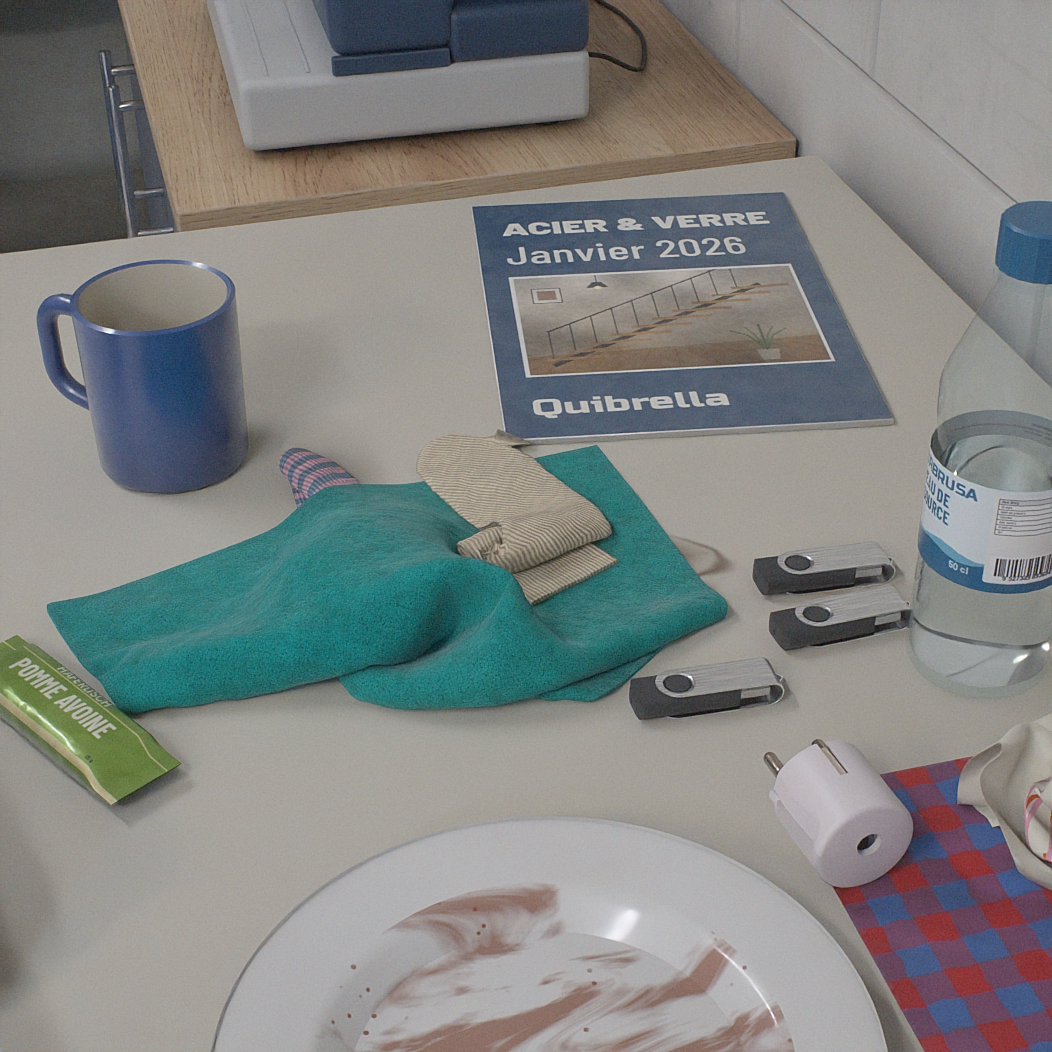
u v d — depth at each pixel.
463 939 0.688
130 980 0.683
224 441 0.949
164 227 1.776
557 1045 0.650
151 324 0.976
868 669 0.829
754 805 0.757
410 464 0.974
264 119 1.337
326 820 0.752
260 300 1.130
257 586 0.867
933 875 0.722
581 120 1.412
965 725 0.797
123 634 0.852
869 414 1.003
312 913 0.684
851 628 0.840
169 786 0.770
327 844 0.741
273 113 1.336
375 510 0.890
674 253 1.168
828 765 0.712
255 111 1.332
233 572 0.892
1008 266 0.715
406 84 1.347
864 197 1.290
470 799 0.762
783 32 1.386
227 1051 0.631
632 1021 0.658
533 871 0.703
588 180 1.354
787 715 0.803
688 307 1.108
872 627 0.843
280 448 0.988
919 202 1.207
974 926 0.700
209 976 0.684
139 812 0.757
